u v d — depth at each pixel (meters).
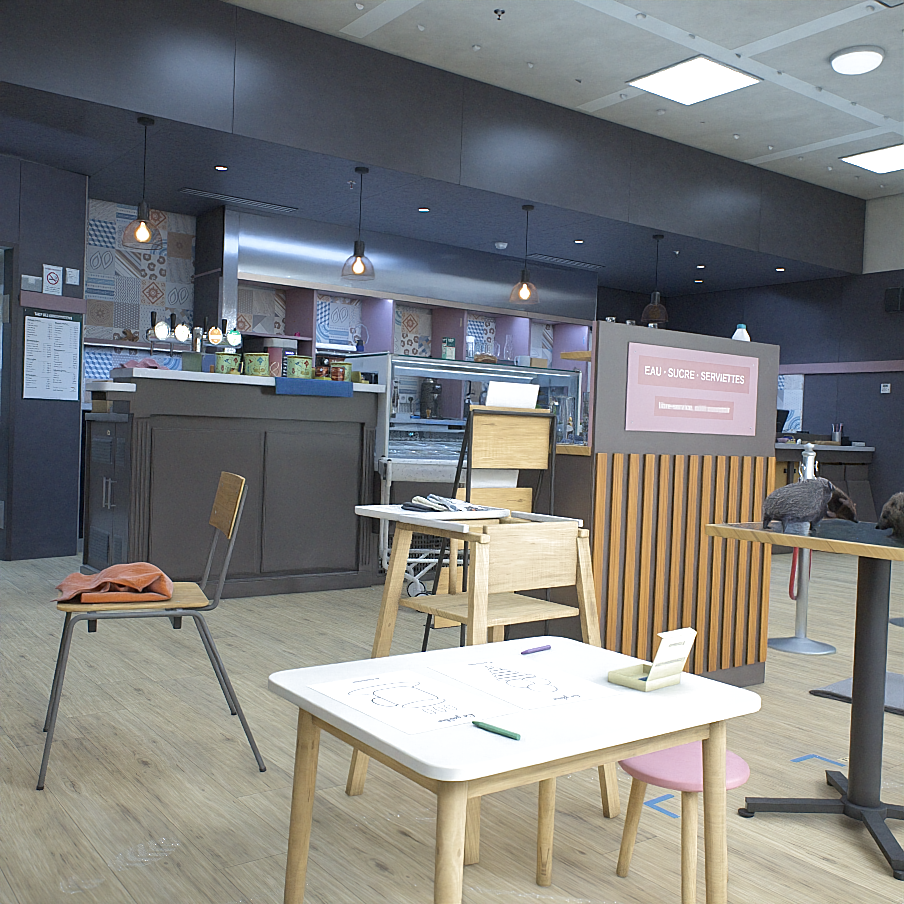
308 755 1.622
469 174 6.315
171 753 2.717
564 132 6.787
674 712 1.511
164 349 7.238
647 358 3.276
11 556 6.177
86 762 2.622
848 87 6.209
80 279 6.457
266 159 5.891
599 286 10.338
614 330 3.182
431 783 1.335
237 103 5.357
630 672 1.726
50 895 1.890
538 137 6.648
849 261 8.914
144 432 4.830
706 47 5.657
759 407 3.671
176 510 4.948
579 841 2.230
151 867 2.022
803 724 3.227
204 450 5.025
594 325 3.159
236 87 5.349
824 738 3.082
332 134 5.712
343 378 5.500
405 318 8.845
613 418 3.197
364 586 5.628
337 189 6.569
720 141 7.422
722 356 3.517
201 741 2.828
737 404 3.582
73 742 2.779
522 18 5.355
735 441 3.592
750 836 2.296
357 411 5.546
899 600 5.919
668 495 3.379
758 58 5.793
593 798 2.497
